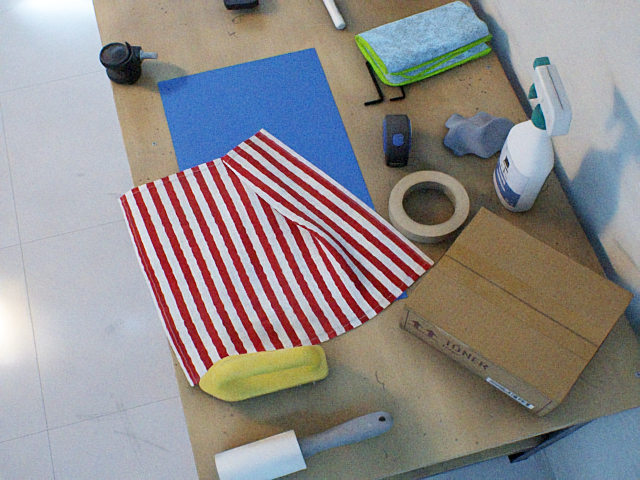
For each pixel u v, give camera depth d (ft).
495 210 3.704
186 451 5.790
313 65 4.089
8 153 6.946
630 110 3.069
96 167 6.867
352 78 4.052
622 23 2.947
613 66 3.100
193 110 3.980
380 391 3.339
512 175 3.449
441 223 3.680
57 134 7.024
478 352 3.077
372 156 3.846
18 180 6.824
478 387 3.338
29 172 6.857
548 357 3.057
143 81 4.068
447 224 3.587
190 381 3.344
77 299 6.330
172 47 4.161
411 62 3.963
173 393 5.981
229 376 3.114
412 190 3.740
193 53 4.141
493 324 3.119
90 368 6.079
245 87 4.036
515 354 3.064
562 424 3.264
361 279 3.532
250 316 3.488
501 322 3.122
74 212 6.677
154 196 3.766
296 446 3.081
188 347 3.434
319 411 3.306
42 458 5.787
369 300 3.508
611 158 3.332
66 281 6.401
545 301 3.156
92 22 7.577
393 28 4.058
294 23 4.217
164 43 4.174
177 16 4.253
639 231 3.273
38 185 6.798
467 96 3.990
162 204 3.746
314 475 3.193
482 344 3.084
